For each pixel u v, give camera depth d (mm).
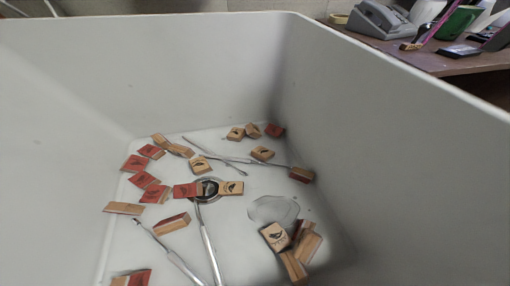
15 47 249
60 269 232
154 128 452
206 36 293
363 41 562
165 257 291
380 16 543
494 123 105
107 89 333
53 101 304
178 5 617
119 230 318
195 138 481
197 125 480
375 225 233
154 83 344
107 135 396
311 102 307
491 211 117
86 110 355
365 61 179
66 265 240
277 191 377
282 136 493
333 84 237
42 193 243
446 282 157
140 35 270
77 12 573
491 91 952
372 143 200
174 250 299
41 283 211
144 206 345
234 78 377
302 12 730
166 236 313
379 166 199
